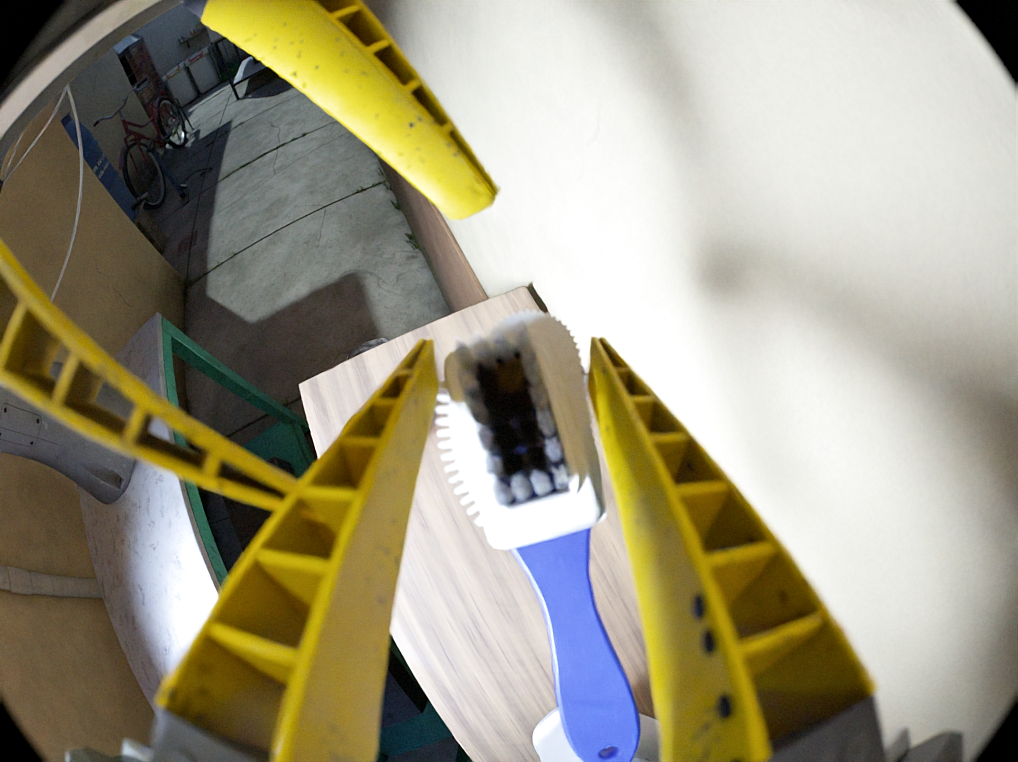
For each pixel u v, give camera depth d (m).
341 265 1.456
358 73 0.056
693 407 0.271
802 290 0.137
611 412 0.086
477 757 0.286
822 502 0.163
